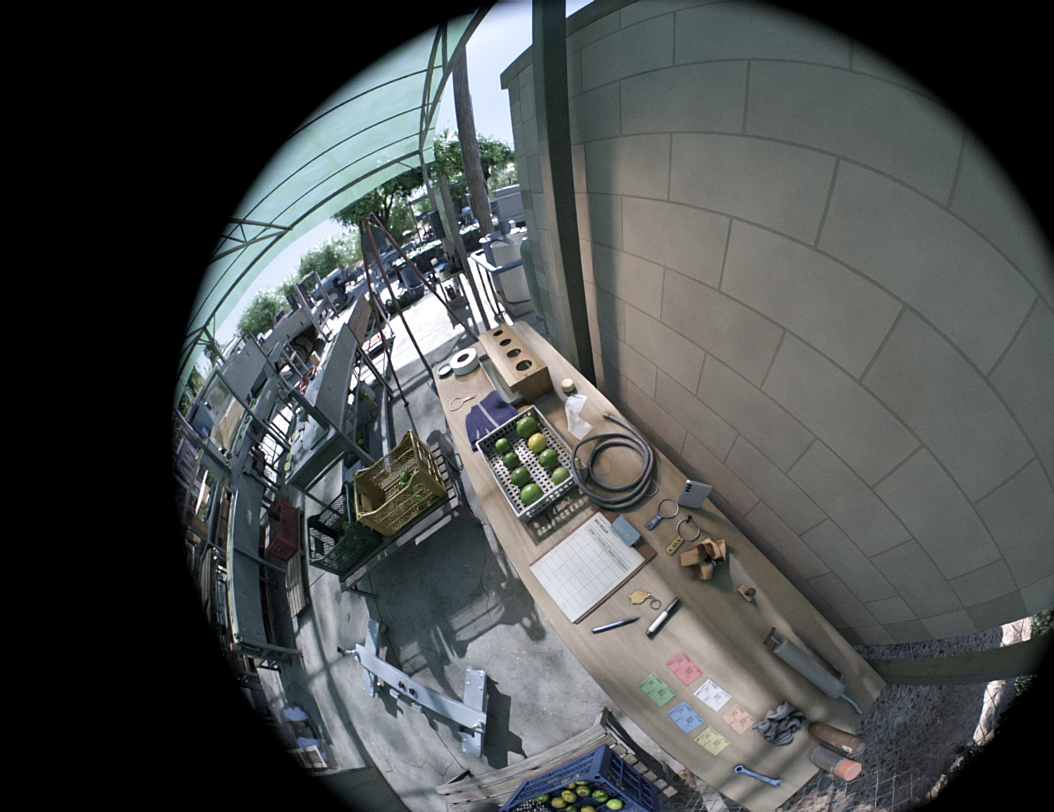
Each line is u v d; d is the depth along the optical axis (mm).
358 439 1827
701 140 350
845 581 740
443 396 1169
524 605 1410
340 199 1584
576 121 483
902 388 367
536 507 836
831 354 474
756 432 802
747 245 477
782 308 511
